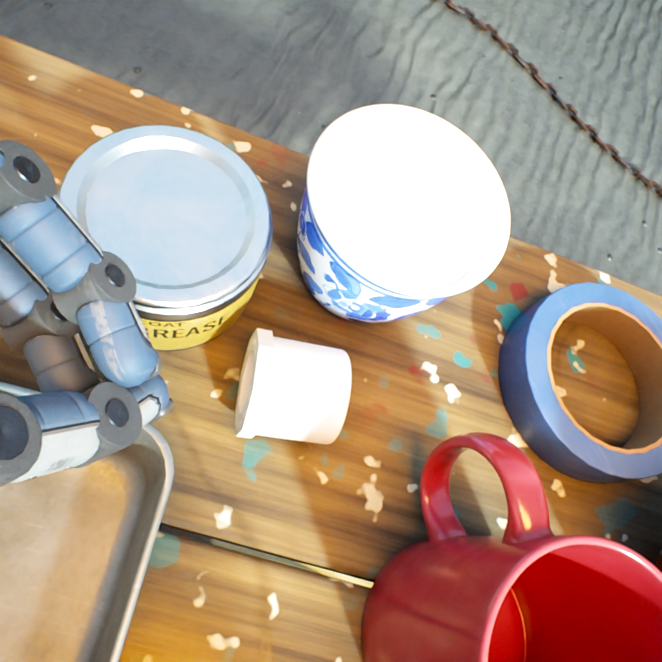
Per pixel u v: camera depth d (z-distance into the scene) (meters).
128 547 0.222
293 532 0.249
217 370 0.264
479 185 0.256
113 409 0.151
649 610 0.192
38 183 0.148
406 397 0.285
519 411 0.289
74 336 0.169
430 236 0.292
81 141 0.284
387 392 0.283
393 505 0.265
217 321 0.241
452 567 0.200
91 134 0.287
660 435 0.291
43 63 0.293
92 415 0.144
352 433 0.271
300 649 0.234
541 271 0.336
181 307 0.214
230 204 0.236
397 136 0.260
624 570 0.191
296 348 0.237
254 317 0.278
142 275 0.216
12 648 0.205
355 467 0.266
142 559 0.190
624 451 0.279
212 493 0.245
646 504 0.302
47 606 0.212
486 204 0.254
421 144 0.263
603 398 0.318
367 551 0.255
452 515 0.251
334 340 0.285
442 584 0.196
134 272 0.215
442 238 0.285
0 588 0.210
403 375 0.289
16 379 0.239
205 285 0.218
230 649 0.227
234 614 0.232
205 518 0.241
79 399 0.144
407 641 0.200
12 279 0.158
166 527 0.721
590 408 0.313
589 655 0.221
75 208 0.214
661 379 0.311
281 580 0.241
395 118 0.251
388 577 0.239
